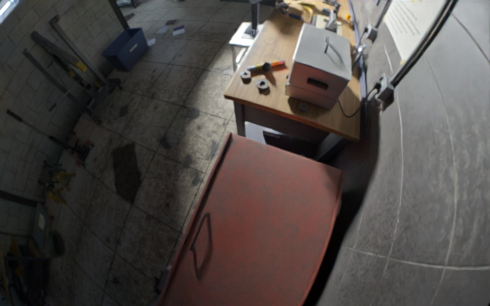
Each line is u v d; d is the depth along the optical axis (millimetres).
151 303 676
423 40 275
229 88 830
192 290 493
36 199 1352
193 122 1810
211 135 1742
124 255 1318
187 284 503
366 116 684
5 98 676
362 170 625
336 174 625
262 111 959
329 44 624
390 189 405
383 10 536
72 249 1294
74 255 1267
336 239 616
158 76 2118
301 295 466
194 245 560
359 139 700
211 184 641
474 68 101
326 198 595
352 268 416
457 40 135
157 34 2562
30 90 1037
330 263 564
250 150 682
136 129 1829
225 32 2397
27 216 1144
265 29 1016
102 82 1886
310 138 1016
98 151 1759
